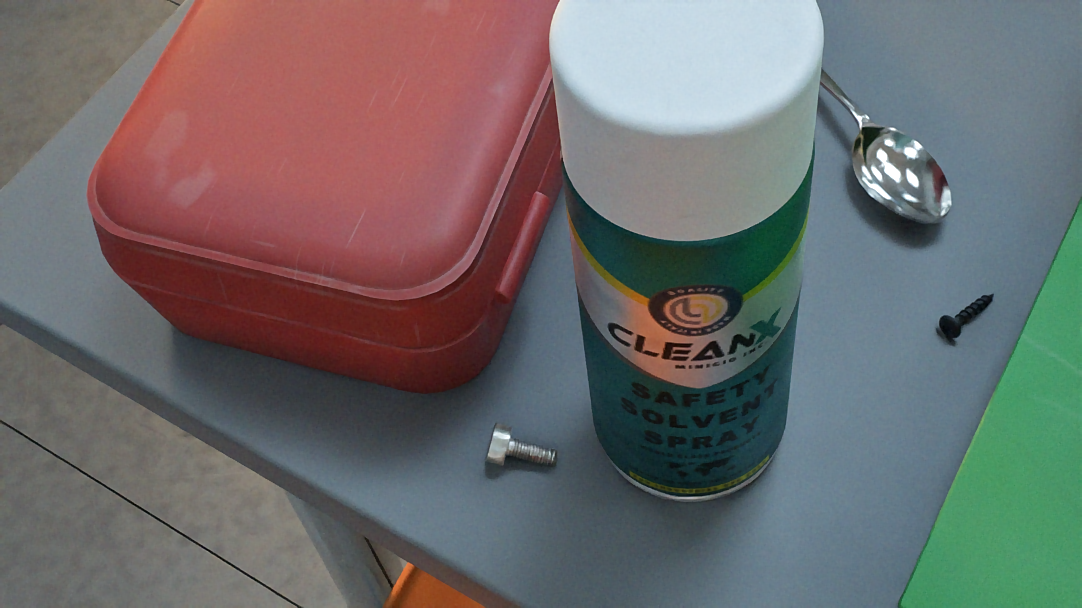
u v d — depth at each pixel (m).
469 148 0.453
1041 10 0.559
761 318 0.377
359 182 0.450
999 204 0.512
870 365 0.482
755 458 0.446
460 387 0.493
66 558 1.289
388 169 0.452
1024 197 0.513
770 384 0.413
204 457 1.332
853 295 0.497
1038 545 0.378
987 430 0.399
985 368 0.477
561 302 0.507
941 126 0.533
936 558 0.381
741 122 0.307
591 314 0.393
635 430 0.428
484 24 0.481
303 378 0.500
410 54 0.477
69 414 1.371
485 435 0.482
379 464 0.480
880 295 0.496
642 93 0.313
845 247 0.508
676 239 0.339
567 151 0.342
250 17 0.494
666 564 0.451
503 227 0.455
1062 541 0.378
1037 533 0.380
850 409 0.474
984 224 0.508
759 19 0.321
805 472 0.463
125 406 1.370
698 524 0.457
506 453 0.466
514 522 0.464
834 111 0.542
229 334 0.493
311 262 0.438
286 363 0.504
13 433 1.365
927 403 0.472
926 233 0.508
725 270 0.350
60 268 0.537
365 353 0.465
